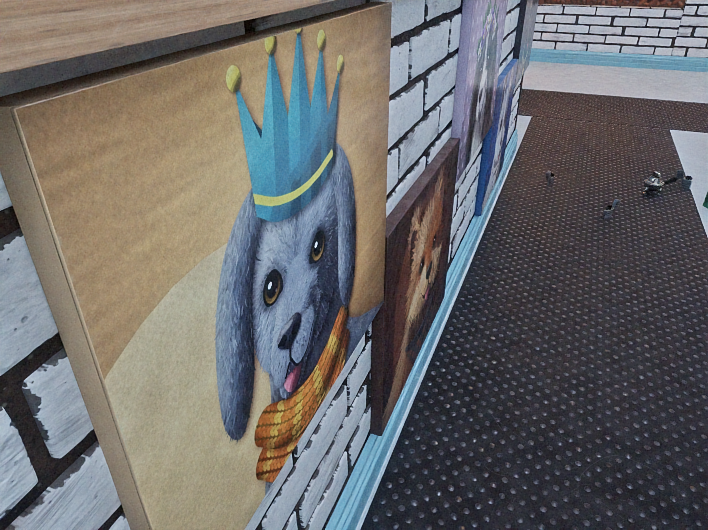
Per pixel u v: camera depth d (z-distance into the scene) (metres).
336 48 0.515
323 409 0.753
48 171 0.249
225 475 0.466
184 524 0.418
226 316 0.419
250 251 0.435
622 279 1.723
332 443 0.832
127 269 0.308
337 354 0.689
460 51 1.133
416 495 1.053
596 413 1.234
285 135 0.453
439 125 1.104
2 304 0.267
